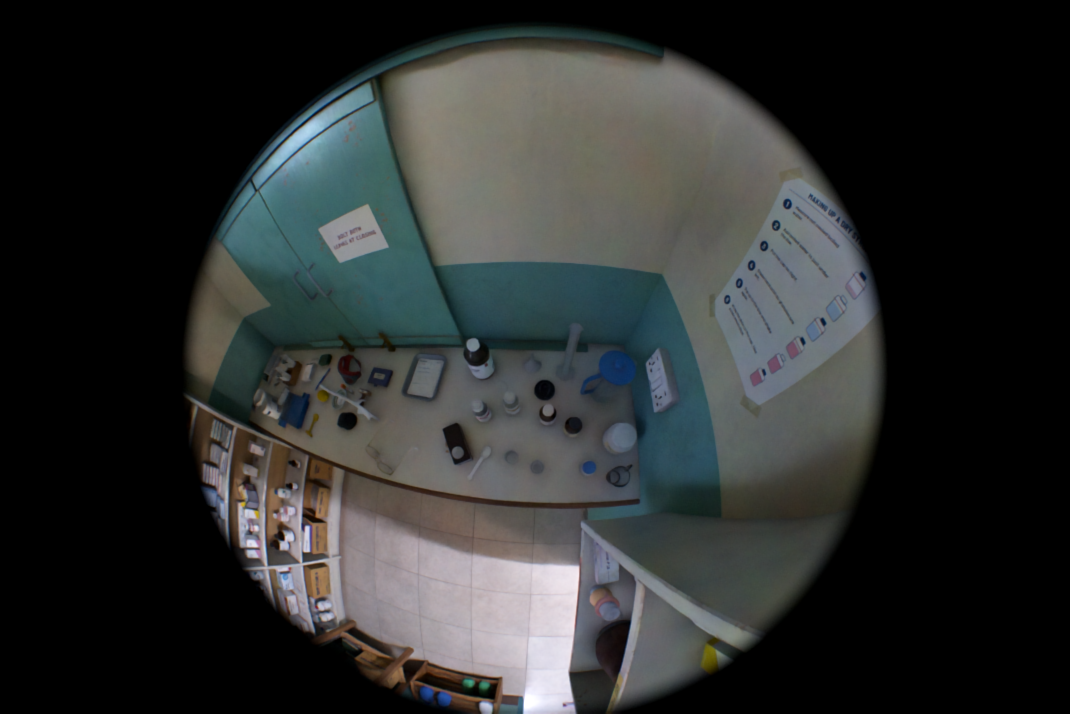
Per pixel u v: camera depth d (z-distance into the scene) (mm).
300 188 209
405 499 1314
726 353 302
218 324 375
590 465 596
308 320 652
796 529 82
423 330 745
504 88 167
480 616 912
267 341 812
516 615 929
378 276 510
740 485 229
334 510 1133
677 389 463
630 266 517
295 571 525
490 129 242
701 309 370
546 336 819
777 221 139
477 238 470
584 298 639
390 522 1217
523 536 1231
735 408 274
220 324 392
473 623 874
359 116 134
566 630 854
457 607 937
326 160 185
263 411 560
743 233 216
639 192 337
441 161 291
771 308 193
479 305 684
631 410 712
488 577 1078
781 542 80
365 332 750
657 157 258
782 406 177
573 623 884
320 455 610
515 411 679
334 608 617
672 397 455
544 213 411
